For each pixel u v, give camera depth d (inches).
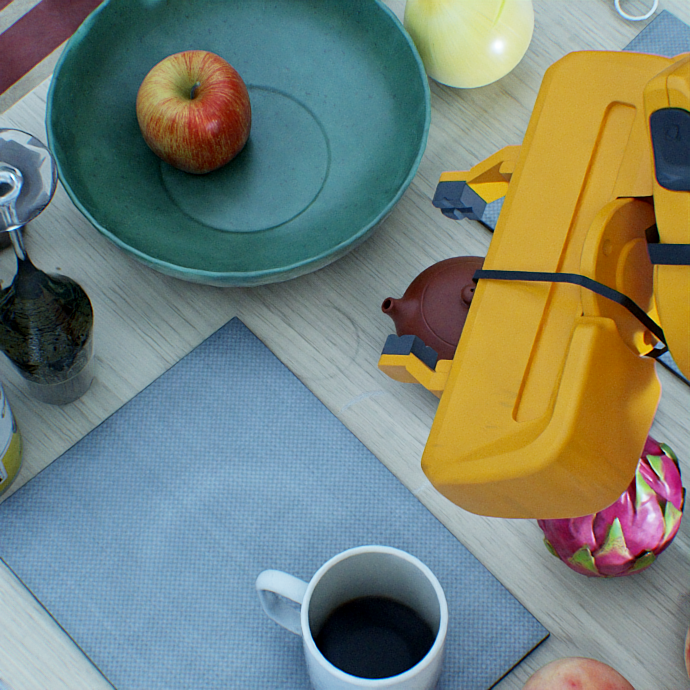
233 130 51.94
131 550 48.75
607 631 48.00
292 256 51.48
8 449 48.54
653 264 31.75
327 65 54.25
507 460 30.27
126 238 51.33
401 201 53.33
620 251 31.20
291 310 51.90
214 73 51.79
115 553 48.72
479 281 32.58
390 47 53.10
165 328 51.69
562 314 31.34
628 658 47.70
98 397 50.83
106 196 52.17
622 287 31.11
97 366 51.22
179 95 51.80
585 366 30.04
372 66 53.68
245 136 52.70
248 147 53.79
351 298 52.04
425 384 32.64
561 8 56.07
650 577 48.60
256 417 50.30
